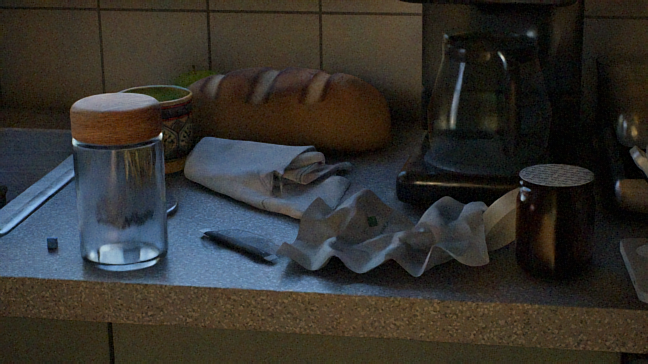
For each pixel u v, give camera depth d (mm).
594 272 1207
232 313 1191
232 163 1488
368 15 1711
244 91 1586
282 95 1576
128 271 1228
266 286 1187
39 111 1805
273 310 1183
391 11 1704
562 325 1139
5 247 1296
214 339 1247
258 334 1237
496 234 1279
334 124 1573
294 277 1207
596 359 1185
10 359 1292
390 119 1619
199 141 1598
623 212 1369
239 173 1435
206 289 1188
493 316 1147
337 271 1220
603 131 1511
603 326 1132
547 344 1146
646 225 1329
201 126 1591
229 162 1490
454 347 1206
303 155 1484
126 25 1773
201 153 1511
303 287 1183
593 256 1247
